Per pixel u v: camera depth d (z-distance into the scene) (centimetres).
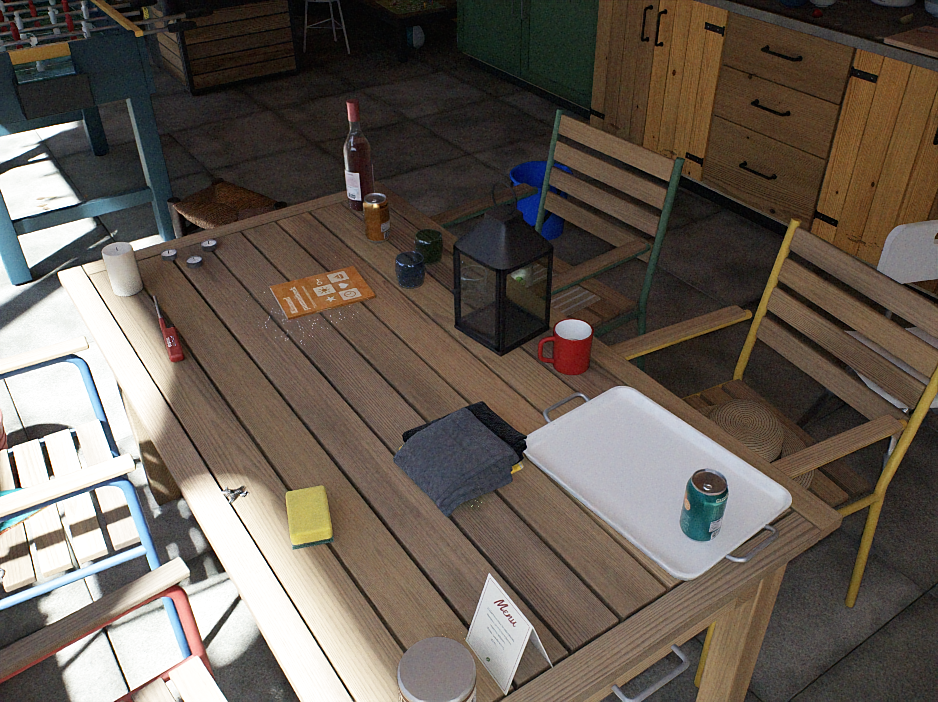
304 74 554.2
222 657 209.9
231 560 138.5
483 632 122.5
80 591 226.0
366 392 173.0
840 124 327.6
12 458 266.9
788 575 229.3
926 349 178.5
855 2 343.8
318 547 140.6
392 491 150.8
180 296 202.0
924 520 244.8
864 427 176.2
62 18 380.0
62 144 464.2
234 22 511.7
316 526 139.6
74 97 313.9
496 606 119.7
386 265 213.1
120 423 279.9
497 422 160.7
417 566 139.4
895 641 212.8
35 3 400.3
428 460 150.7
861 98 316.9
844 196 336.8
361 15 663.9
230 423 165.5
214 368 179.5
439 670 113.3
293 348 185.1
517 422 165.4
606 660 123.6
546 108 504.3
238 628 216.6
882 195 323.2
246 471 154.9
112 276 199.0
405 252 218.4
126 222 391.8
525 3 488.4
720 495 134.3
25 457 202.0
